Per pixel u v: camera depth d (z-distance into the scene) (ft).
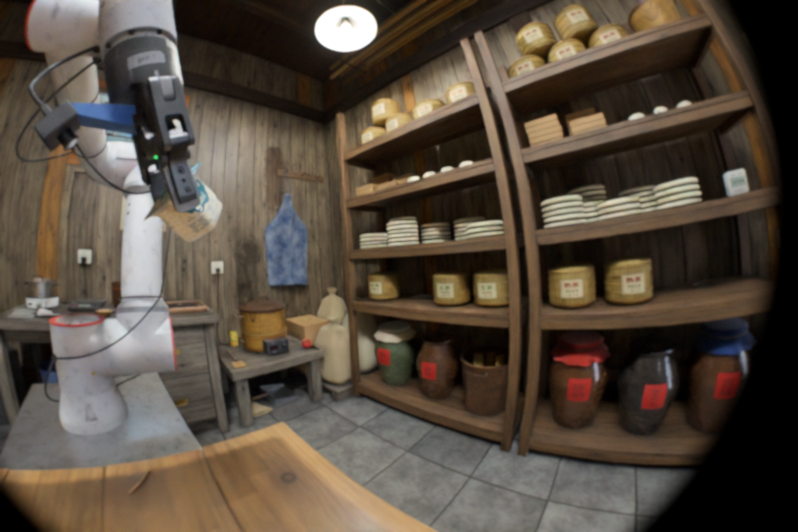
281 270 6.940
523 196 3.016
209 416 3.517
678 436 0.996
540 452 2.299
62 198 3.757
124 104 0.603
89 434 0.811
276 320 5.267
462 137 5.217
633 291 1.962
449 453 2.879
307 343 5.220
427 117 4.281
